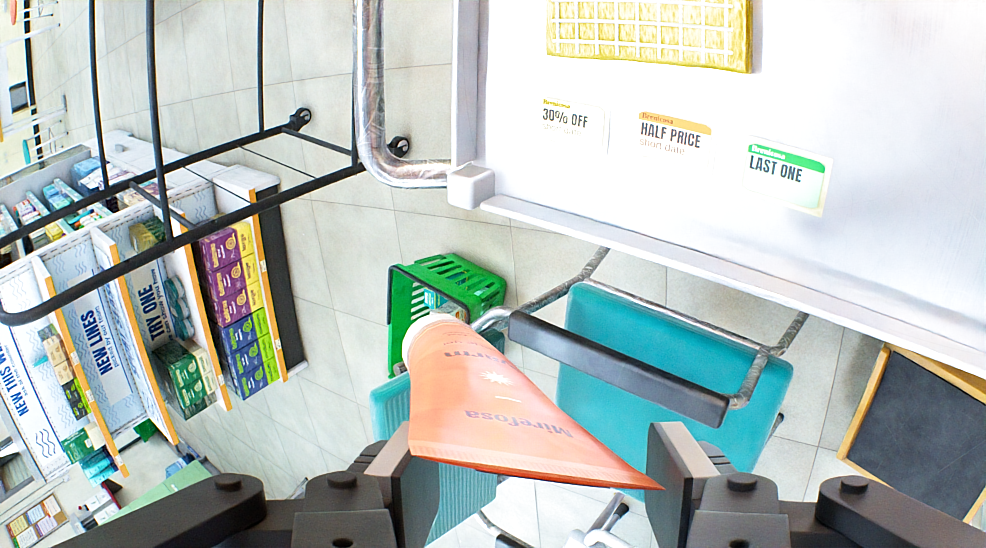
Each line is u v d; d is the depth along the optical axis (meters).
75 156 2.702
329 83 1.841
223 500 0.079
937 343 0.306
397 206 1.883
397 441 0.116
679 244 0.403
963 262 0.289
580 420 1.152
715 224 0.382
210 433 4.156
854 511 0.074
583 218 0.435
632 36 0.342
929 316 0.315
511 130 0.442
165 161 2.340
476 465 0.099
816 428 1.361
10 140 4.632
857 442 1.133
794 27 0.299
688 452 0.109
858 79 0.290
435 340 0.186
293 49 1.878
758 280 0.365
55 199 2.382
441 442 0.106
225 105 2.259
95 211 2.233
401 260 1.975
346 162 1.942
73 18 3.241
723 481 0.091
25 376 1.643
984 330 0.293
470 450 0.106
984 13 0.223
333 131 1.920
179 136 2.621
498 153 0.458
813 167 0.326
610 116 0.393
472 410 0.125
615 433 1.115
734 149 0.354
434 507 0.129
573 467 0.110
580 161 0.421
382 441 0.128
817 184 0.329
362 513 0.070
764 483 0.089
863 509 0.074
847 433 1.130
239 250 2.155
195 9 2.153
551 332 0.805
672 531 0.102
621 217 0.421
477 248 1.762
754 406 0.921
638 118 0.381
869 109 0.293
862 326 0.323
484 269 1.773
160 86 2.584
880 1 0.261
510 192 0.466
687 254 0.392
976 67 0.241
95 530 0.061
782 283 0.363
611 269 1.532
